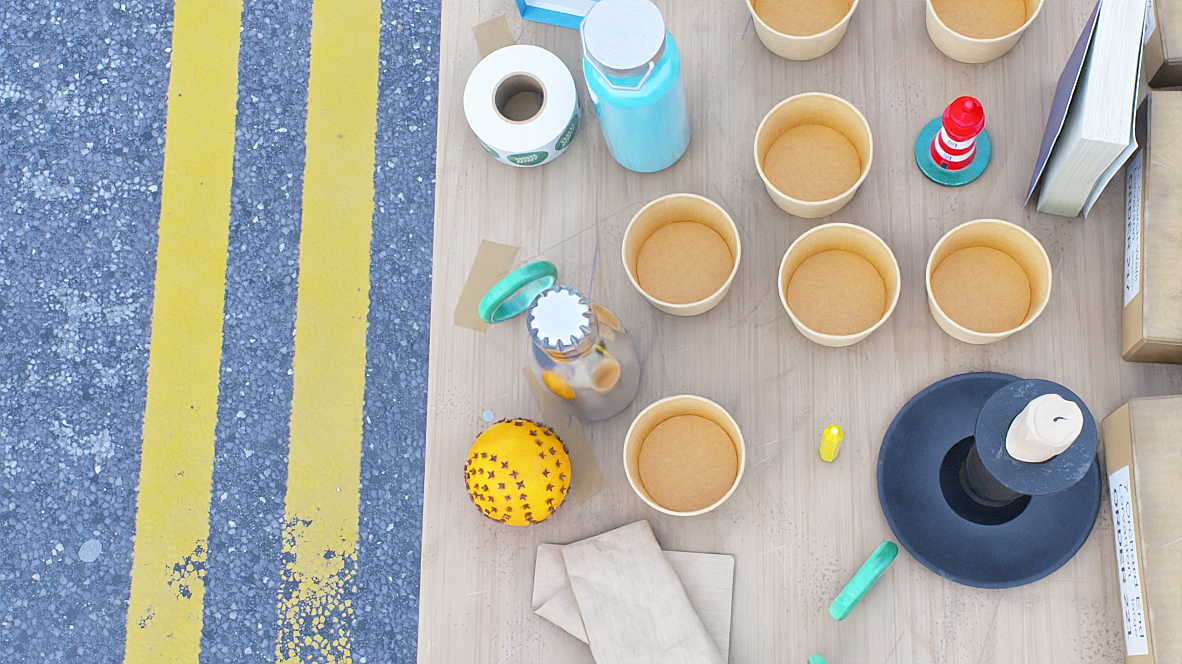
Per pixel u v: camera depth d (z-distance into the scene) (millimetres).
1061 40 1277
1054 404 918
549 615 1203
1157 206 1160
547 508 1183
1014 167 1258
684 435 1231
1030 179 1255
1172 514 1093
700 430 1230
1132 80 1080
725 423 1204
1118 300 1227
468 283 1282
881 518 1209
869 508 1212
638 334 1260
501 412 1257
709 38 1308
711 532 1220
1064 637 1178
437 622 1226
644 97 1124
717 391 1243
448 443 1256
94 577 2121
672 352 1254
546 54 1276
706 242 1263
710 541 1219
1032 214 1249
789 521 1216
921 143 1262
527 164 1292
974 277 1235
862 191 1267
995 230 1204
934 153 1251
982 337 1192
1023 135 1263
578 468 1241
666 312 1258
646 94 1122
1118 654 1172
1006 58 1278
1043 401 918
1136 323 1167
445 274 1287
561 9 1324
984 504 1166
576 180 1293
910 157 1269
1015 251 1222
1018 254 1222
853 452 1222
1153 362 1209
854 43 1294
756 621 1202
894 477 1208
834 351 1241
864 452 1222
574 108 1265
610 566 1200
